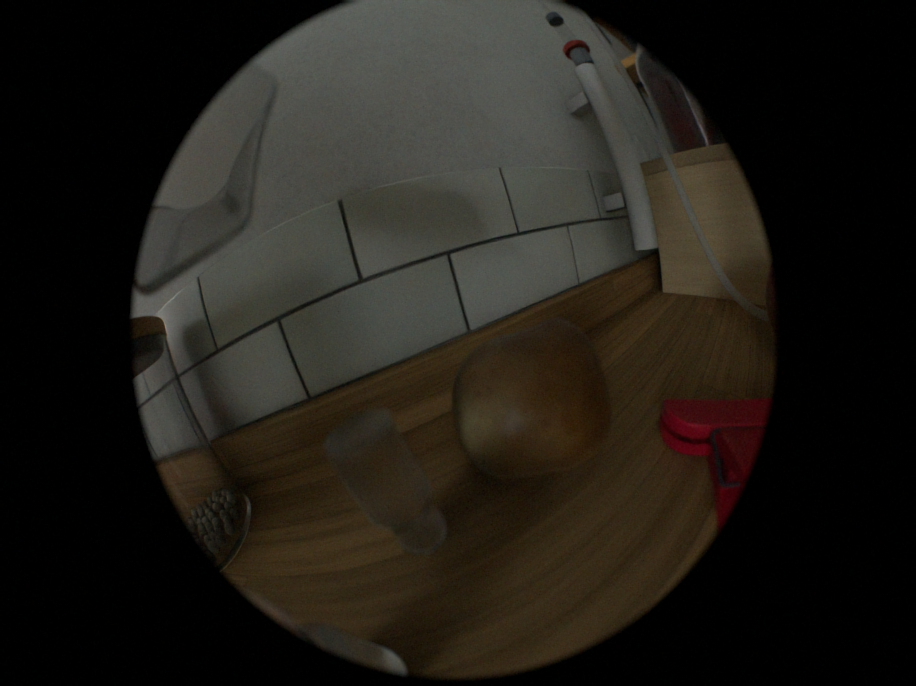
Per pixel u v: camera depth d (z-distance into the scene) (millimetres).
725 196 111
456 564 72
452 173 177
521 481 107
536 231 219
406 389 177
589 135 236
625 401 127
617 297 255
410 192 168
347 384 181
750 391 58
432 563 74
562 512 80
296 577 60
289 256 143
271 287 141
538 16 169
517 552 70
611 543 55
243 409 141
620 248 269
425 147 171
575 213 230
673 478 62
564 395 76
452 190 179
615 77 255
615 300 254
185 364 111
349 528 98
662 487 63
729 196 105
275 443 143
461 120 176
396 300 179
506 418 79
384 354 181
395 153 164
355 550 83
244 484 131
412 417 182
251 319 138
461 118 176
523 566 63
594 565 50
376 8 101
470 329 205
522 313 216
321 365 165
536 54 186
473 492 110
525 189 203
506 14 154
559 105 211
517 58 179
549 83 201
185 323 108
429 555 78
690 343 138
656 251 321
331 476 144
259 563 61
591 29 216
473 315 203
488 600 52
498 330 197
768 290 52
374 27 114
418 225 175
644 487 69
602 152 248
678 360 130
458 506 103
